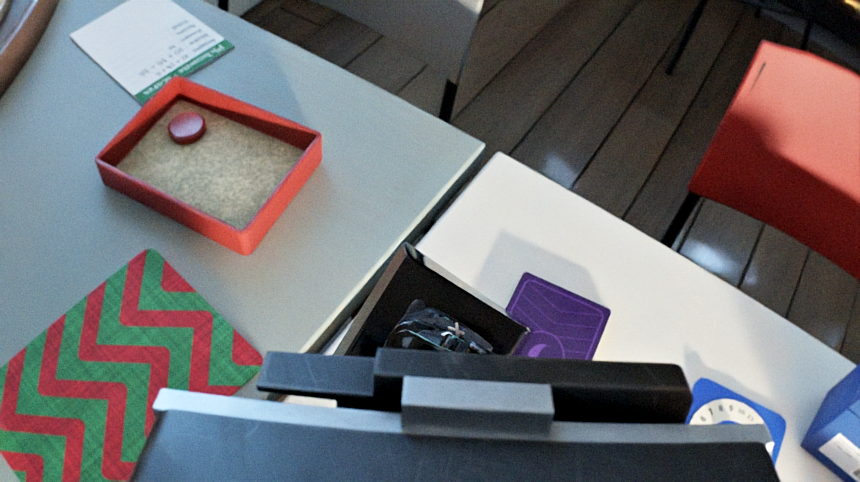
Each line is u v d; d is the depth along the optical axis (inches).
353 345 12.30
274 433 4.18
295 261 20.88
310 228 21.56
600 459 4.13
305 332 19.64
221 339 19.17
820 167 27.92
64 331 18.76
